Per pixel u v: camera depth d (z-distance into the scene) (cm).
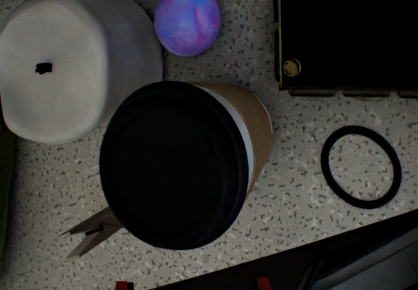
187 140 24.4
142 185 25.6
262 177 34.9
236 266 129.5
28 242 41.3
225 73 34.7
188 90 25.0
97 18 29.5
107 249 39.1
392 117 31.9
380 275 104.1
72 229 31.7
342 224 33.7
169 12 31.5
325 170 33.4
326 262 120.1
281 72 30.4
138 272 38.6
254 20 33.6
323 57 29.7
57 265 40.7
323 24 29.5
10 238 41.8
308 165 33.9
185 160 24.6
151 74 34.6
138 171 25.6
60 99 30.7
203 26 31.6
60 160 39.3
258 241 35.5
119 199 26.2
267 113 33.4
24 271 41.8
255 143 27.2
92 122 30.5
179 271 37.6
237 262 36.3
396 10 28.2
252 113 29.0
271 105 34.1
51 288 41.2
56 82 30.8
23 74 31.4
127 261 38.8
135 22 34.0
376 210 32.9
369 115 32.3
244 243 35.9
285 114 33.9
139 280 38.7
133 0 35.9
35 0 30.2
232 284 130.5
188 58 35.3
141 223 26.0
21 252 41.6
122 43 31.5
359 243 119.7
